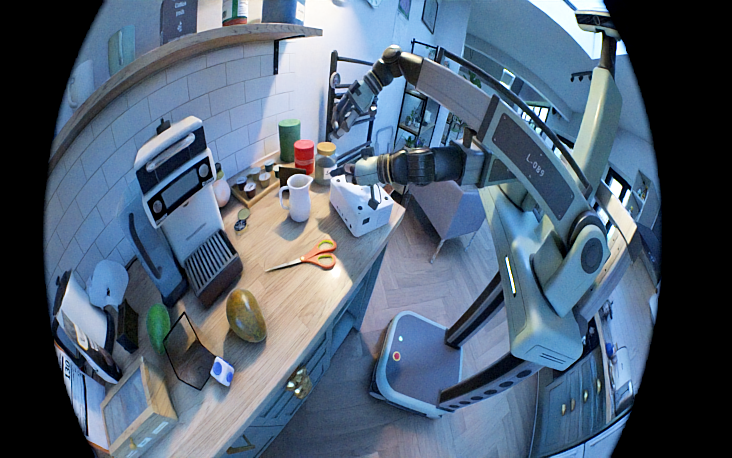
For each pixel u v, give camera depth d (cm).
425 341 99.6
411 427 86.3
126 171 21.4
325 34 66.8
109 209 17.3
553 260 19.5
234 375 25.0
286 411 58.5
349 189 53.5
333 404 93.0
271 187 58.4
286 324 33.8
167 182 17.3
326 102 92.1
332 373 105.3
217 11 26.1
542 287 21.7
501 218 39.6
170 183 17.8
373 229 53.9
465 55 625.5
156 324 19.5
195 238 33.0
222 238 40.9
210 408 19.5
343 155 112.0
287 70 62.0
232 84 45.8
